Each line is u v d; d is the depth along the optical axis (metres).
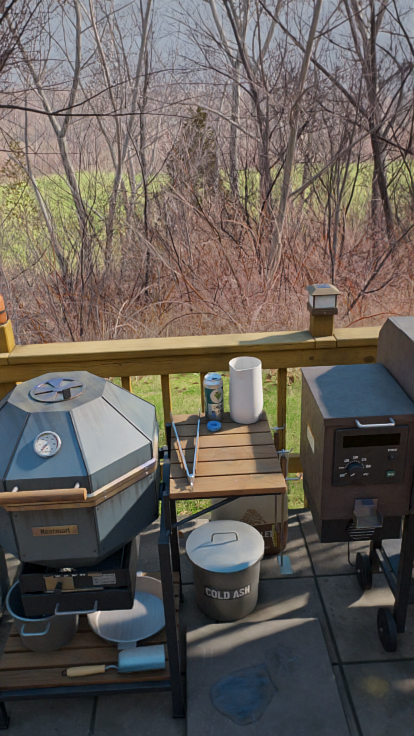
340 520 1.910
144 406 1.850
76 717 1.971
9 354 2.547
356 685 2.039
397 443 1.767
